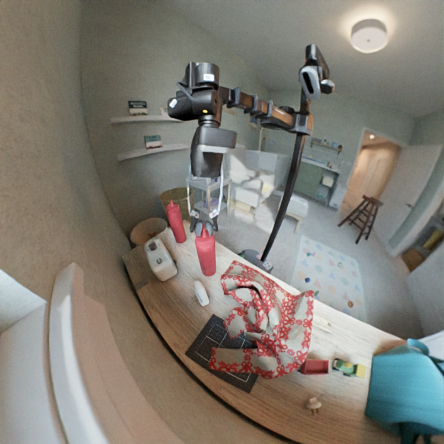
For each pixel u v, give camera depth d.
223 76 1.022
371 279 0.653
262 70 1.213
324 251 1.117
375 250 0.972
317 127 1.792
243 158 1.835
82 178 0.248
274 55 0.771
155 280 0.323
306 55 0.123
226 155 1.563
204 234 0.271
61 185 0.112
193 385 0.099
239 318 0.199
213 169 0.205
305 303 0.219
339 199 1.893
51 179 0.080
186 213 1.173
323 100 1.359
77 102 0.192
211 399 0.079
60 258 0.068
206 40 0.541
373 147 2.270
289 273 0.944
